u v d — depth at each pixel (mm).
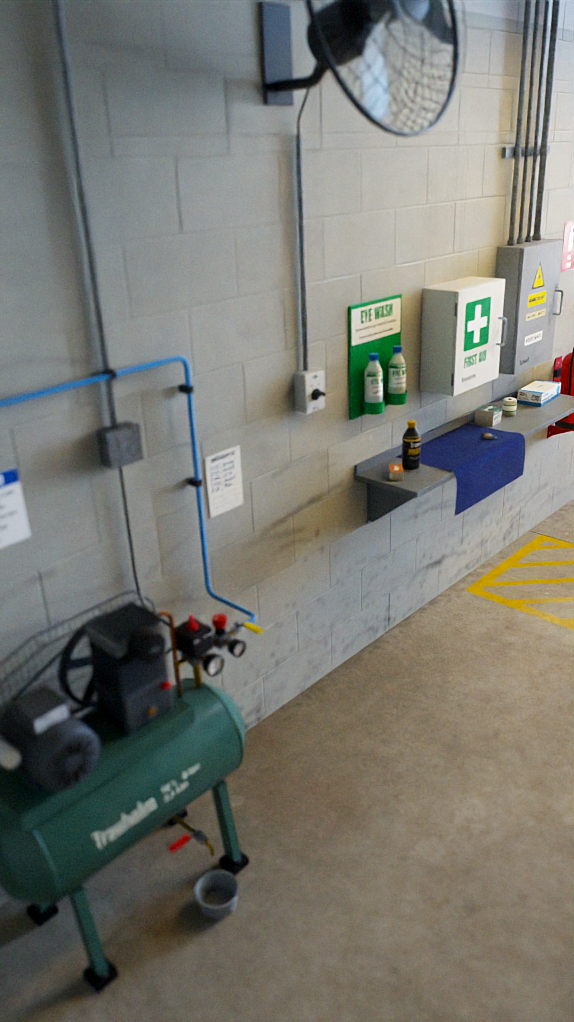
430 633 3581
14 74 1748
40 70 1788
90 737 1887
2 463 1976
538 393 3779
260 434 2643
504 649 3444
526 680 3237
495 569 4100
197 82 2103
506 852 2450
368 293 2870
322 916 2270
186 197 2174
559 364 4211
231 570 2715
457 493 3099
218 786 2326
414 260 3024
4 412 1944
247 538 2733
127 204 2044
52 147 1857
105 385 2129
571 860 2411
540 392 3793
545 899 2290
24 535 2071
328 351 2790
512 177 3389
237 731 2288
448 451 3281
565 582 3949
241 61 2190
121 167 2004
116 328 2118
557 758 2817
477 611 3735
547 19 3198
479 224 3294
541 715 3034
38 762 1818
